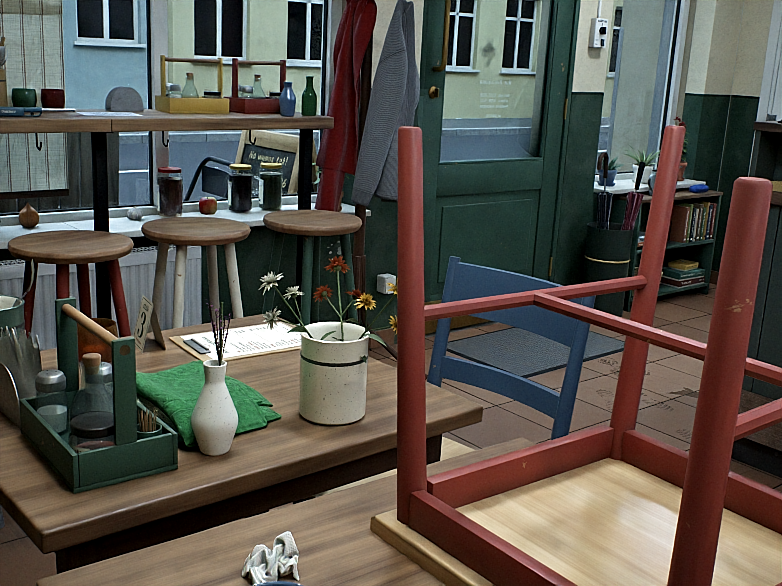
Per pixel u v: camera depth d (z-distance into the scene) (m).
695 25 5.288
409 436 1.021
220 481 1.173
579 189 4.797
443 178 4.197
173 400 1.285
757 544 1.043
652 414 3.532
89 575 0.954
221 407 1.223
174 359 1.612
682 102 5.414
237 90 3.248
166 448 1.183
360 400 1.371
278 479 1.231
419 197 0.960
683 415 3.538
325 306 3.922
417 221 0.965
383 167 3.485
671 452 1.177
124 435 1.143
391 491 1.168
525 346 4.268
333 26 3.824
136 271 3.236
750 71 5.361
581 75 4.606
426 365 3.958
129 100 3.067
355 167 3.517
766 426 0.752
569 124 4.633
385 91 3.392
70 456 1.115
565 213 4.771
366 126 3.431
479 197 4.386
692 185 5.278
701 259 5.425
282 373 1.570
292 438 1.312
